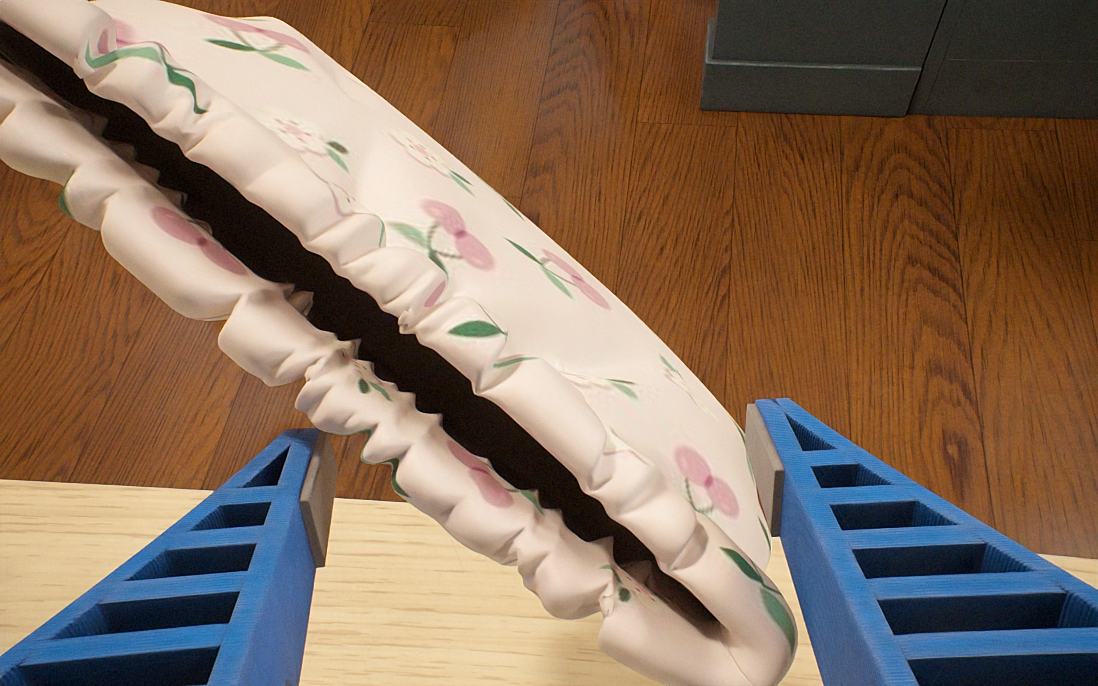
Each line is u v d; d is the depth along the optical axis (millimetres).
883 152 1512
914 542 117
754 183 1481
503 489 136
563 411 127
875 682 102
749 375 1294
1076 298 1357
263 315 128
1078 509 1188
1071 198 1455
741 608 127
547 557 129
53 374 1306
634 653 128
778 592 134
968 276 1380
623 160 1511
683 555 131
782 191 1472
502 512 130
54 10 122
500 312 154
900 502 124
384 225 138
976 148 1513
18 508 386
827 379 1289
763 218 1443
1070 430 1246
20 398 1286
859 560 118
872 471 129
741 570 130
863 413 1261
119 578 118
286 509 127
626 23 1684
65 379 1301
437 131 1548
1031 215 1439
